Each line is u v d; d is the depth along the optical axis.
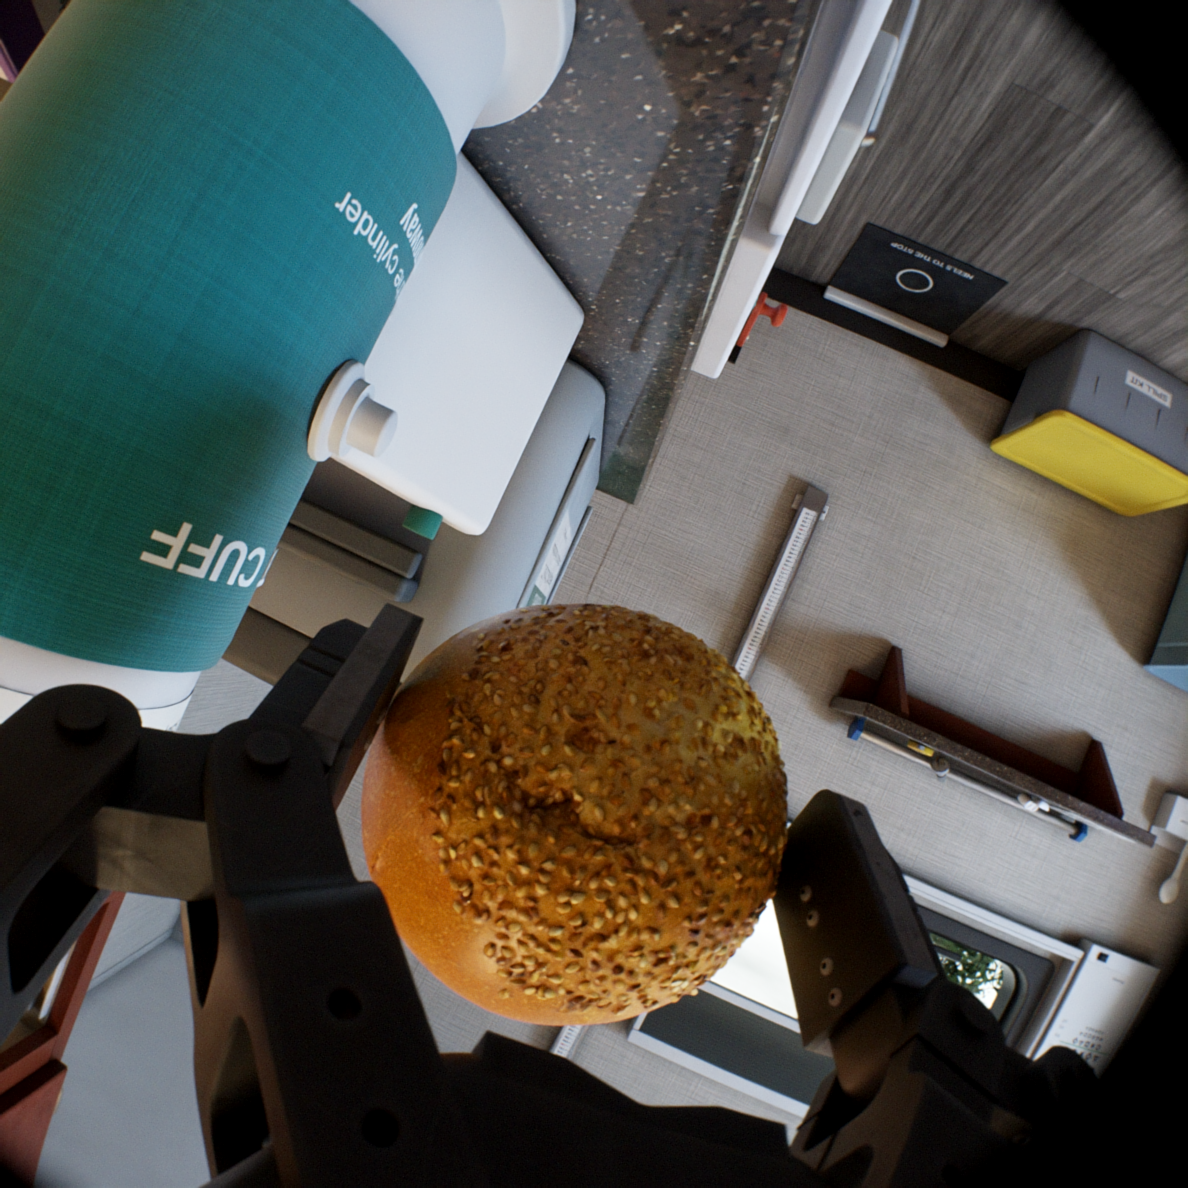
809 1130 0.076
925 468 1.564
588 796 0.099
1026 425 1.372
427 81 0.139
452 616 0.358
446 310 0.249
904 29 0.525
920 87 1.002
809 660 1.545
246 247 0.120
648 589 1.607
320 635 0.103
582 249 0.266
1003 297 1.359
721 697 0.111
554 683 0.107
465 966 0.099
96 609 0.119
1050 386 1.355
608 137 0.198
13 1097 0.564
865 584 1.550
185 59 0.110
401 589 0.337
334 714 0.084
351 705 0.086
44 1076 0.613
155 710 0.142
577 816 0.099
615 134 0.195
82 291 0.108
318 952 0.051
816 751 1.519
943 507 1.548
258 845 0.063
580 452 0.392
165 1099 1.154
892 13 0.902
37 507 0.110
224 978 0.056
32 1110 0.590
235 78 0.113
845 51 0.242
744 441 1.622
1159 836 1.385
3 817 0.054
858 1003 0.086
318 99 0.120
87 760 0.063
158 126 0.110
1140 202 0.952
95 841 0.067
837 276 1.574
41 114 0.109
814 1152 0.069
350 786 1.633
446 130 0.147
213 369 0.122
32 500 0.109
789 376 1.627
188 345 0.118
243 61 0.113
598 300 0.301
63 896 0.069
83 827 0.061
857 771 1.503
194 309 0.117
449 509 0.284
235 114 0.114
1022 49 0.836
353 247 0.136
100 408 0.112
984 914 1.389
